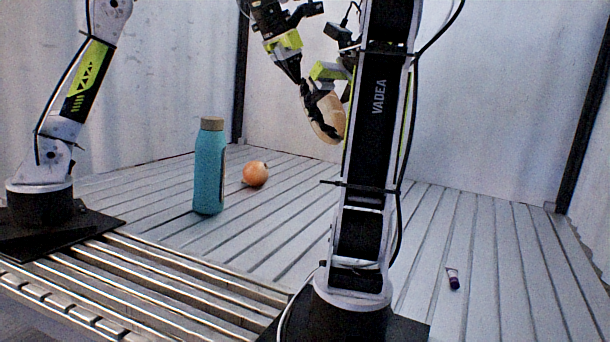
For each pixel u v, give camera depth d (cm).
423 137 139.0
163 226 84.2
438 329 60.7
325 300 43.7
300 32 150.3
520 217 116.4
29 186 63.5
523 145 126.9
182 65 133.2
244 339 48.2
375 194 49.2
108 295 53.3
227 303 54.4
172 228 83.8
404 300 67.3
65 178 68.7
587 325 66.3
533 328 65.2
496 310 69.7
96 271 58.3
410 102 138.9
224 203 100.8
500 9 122.5
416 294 69.6
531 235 103.3
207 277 61.3
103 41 62.4
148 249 66.2
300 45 70.8
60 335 59.3
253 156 150.2
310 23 148.0
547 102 122.9
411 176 143.7
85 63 62.5
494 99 128.1
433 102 135.3
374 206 49.2
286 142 162.5
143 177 113.2
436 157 139.2
